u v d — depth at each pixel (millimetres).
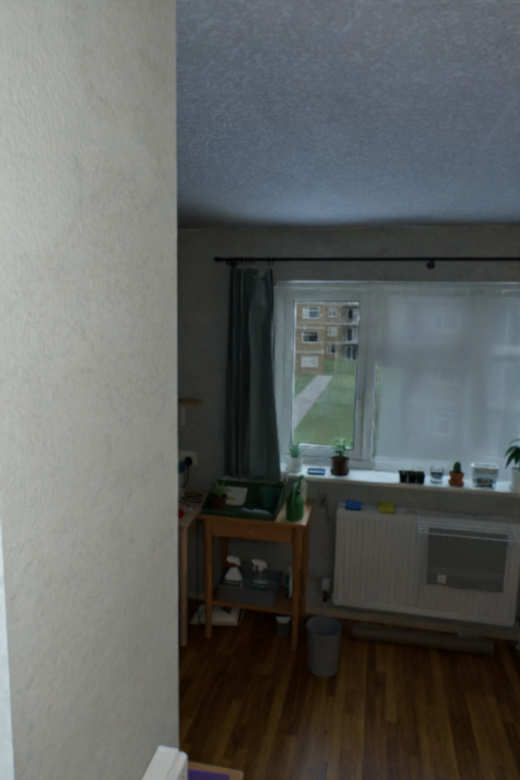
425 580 3158
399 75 1103
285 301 3459
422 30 925
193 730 2489
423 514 3192
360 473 3379
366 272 3122
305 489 3274
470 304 3235
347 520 3203
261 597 3152
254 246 3235
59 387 427
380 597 3228
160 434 634
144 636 616
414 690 2778
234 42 979
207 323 3358
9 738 390
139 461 580
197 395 3434
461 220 2821
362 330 3385
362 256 3115
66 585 451
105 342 496
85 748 495
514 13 868
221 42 980
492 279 2990
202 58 1044
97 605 505
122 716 569
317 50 1003
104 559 514
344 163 1770
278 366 3506
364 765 2314
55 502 430
